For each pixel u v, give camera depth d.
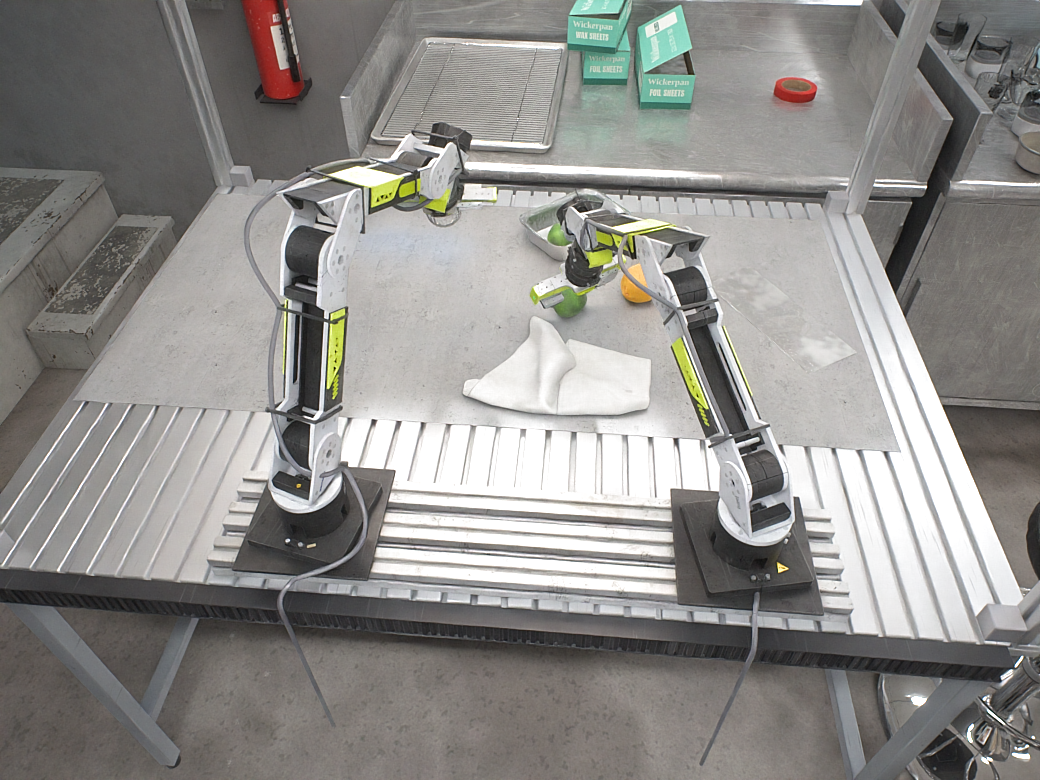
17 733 1.758
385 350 1.396
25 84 2.635
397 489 1.124
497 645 1.908
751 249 1.620
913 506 1.147
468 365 1.367
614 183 1.837
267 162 2.771
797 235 1.657
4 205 2.679
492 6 2.295
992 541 1.102
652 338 1.418
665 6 2.254
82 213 2.781
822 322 1.450
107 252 2.793
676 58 2.124
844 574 1.064
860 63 2.182
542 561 1.034
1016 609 0.987
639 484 1.177
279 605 0.985
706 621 1.016
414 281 1.543
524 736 1.751
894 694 1.800
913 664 0.988
